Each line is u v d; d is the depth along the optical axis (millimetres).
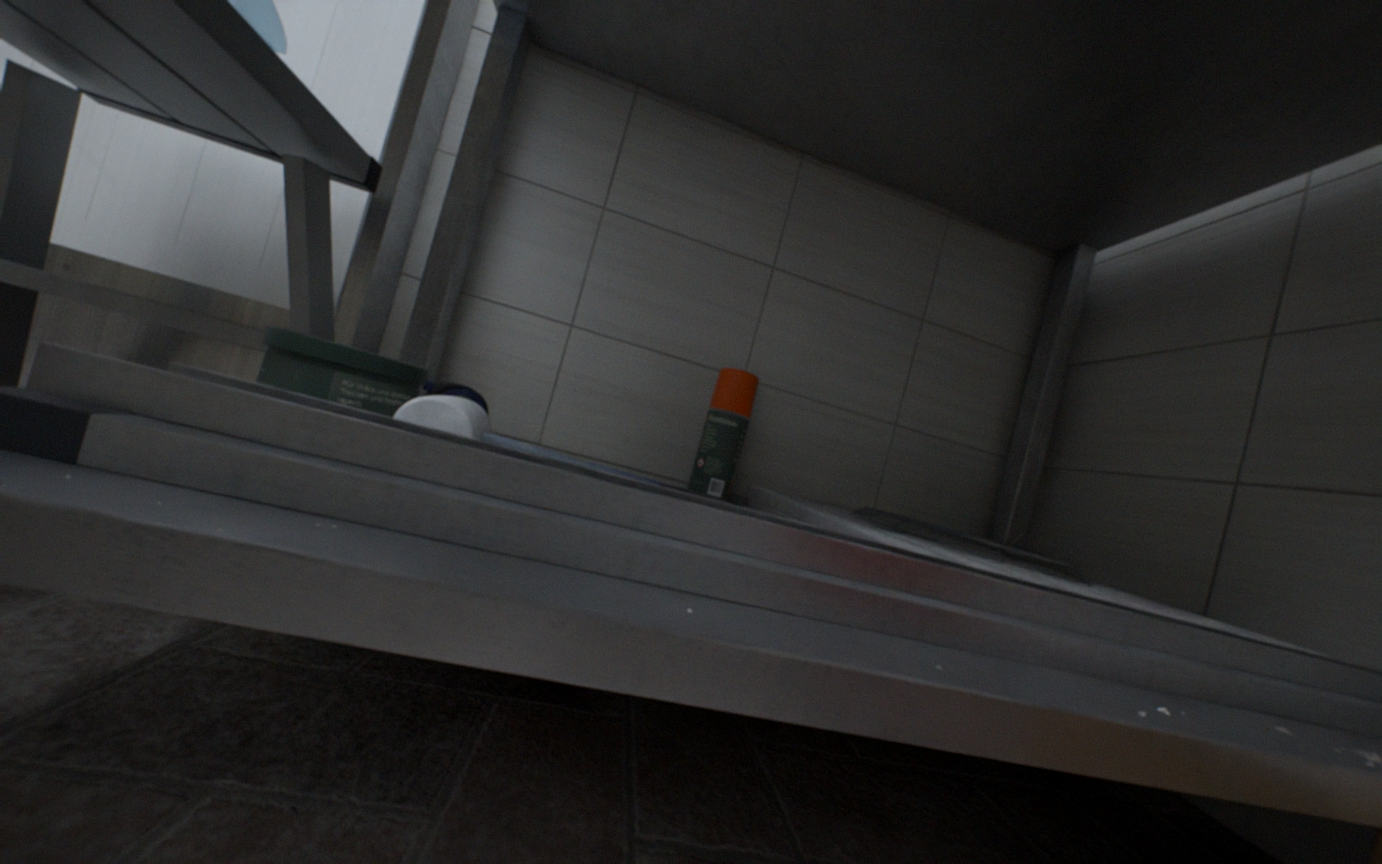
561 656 158
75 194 565
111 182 570
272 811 250
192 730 286
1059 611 271
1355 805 221
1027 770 520
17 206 455
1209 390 634
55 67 452
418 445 203
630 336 742
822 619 224
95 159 567
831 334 798
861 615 228
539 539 198
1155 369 707
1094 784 530
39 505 133
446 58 652
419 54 621
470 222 651
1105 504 726
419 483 198
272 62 386
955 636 239
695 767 376
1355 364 511
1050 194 717
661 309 750
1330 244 556
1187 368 666
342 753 298
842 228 798
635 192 739
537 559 198
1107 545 708
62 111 457
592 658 160
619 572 205
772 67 626
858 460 812
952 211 818
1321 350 539
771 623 201
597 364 735
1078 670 254
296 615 145
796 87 648
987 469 854
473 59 696
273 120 439
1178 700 258
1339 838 441
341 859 235
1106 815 471
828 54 586
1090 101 555
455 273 647
